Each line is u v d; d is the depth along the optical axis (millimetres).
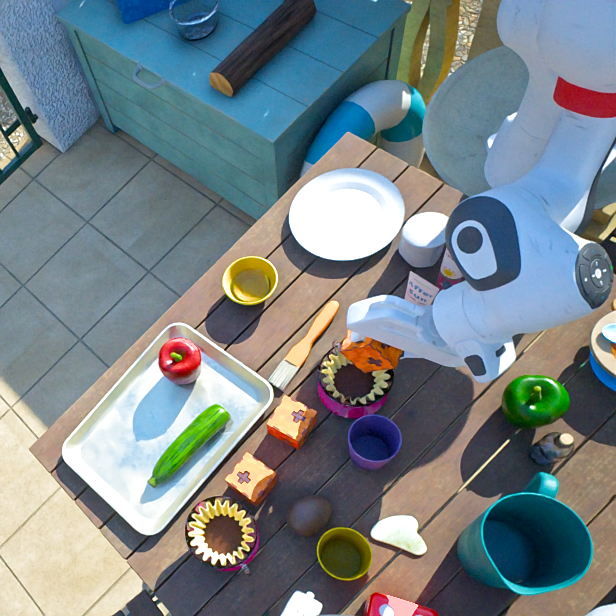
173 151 2123
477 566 853
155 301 2104
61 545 1913
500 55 1312
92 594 1832
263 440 1106
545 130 975
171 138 2055
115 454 1181
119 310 2136
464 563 920
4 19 1927
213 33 1736
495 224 702
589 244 672
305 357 1120
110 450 1187
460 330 788
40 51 2086
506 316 731
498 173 1108
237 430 1123
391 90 1616
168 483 1130
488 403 1014
